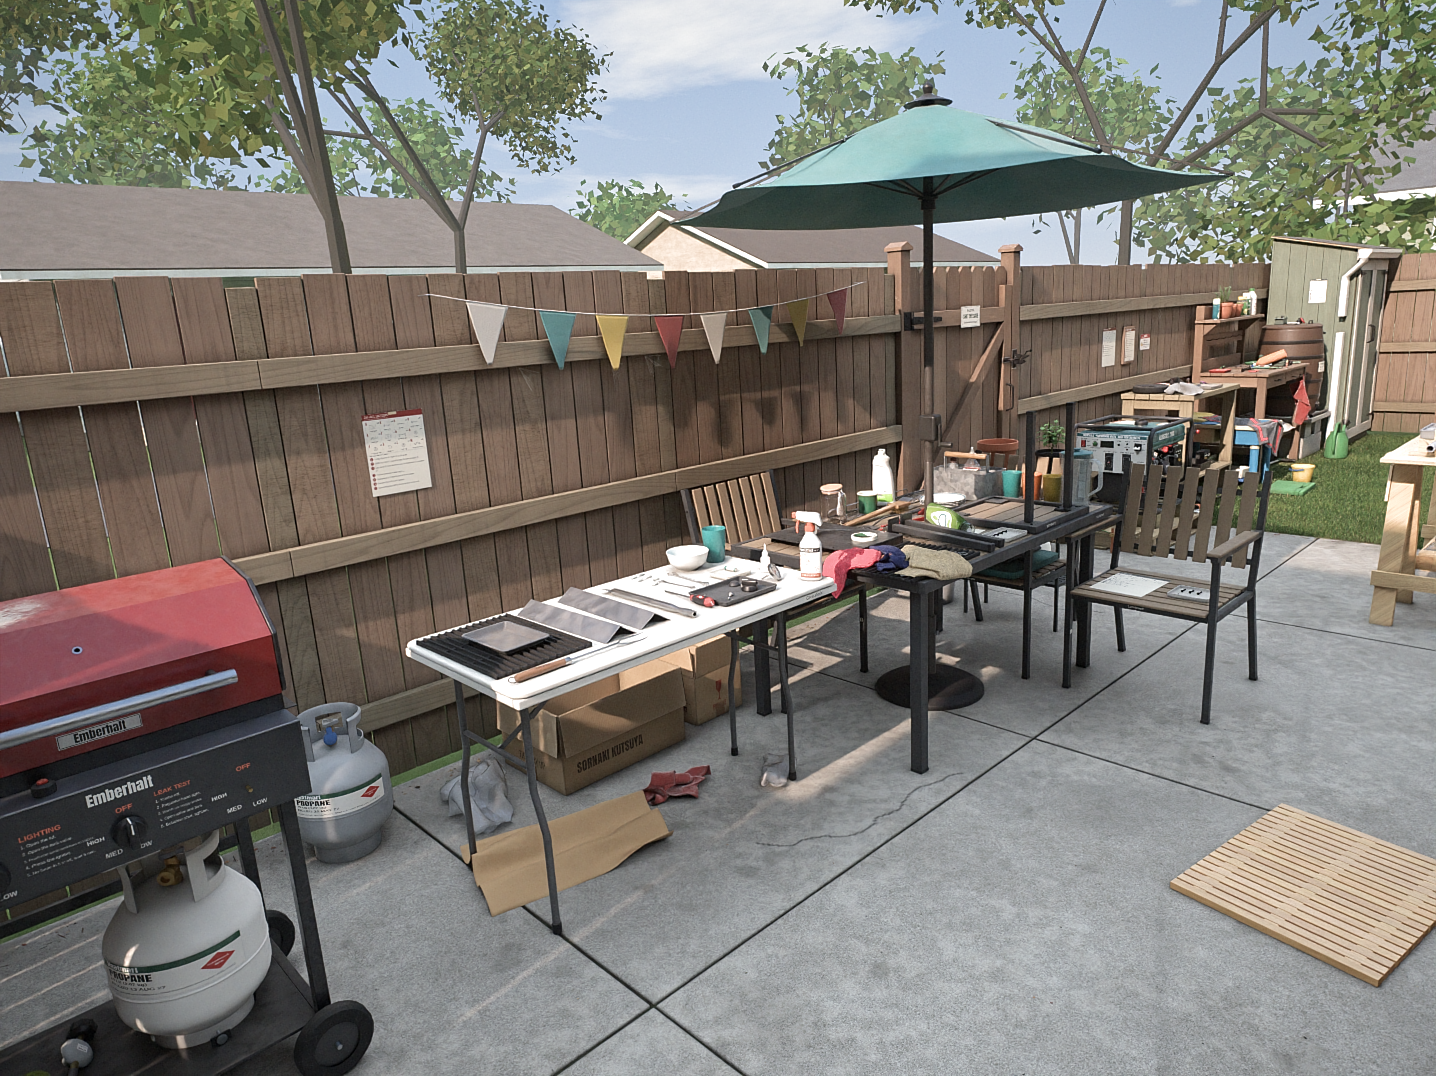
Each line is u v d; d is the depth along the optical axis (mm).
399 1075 2056
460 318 3301
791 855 2801
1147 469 5704
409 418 3215
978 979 2247
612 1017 2191
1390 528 4356
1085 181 3557
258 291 2830
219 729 1815
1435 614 4478
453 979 2350
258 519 2916
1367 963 2199
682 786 3225
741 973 2313
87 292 2532
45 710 1605
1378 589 4388
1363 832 2753
